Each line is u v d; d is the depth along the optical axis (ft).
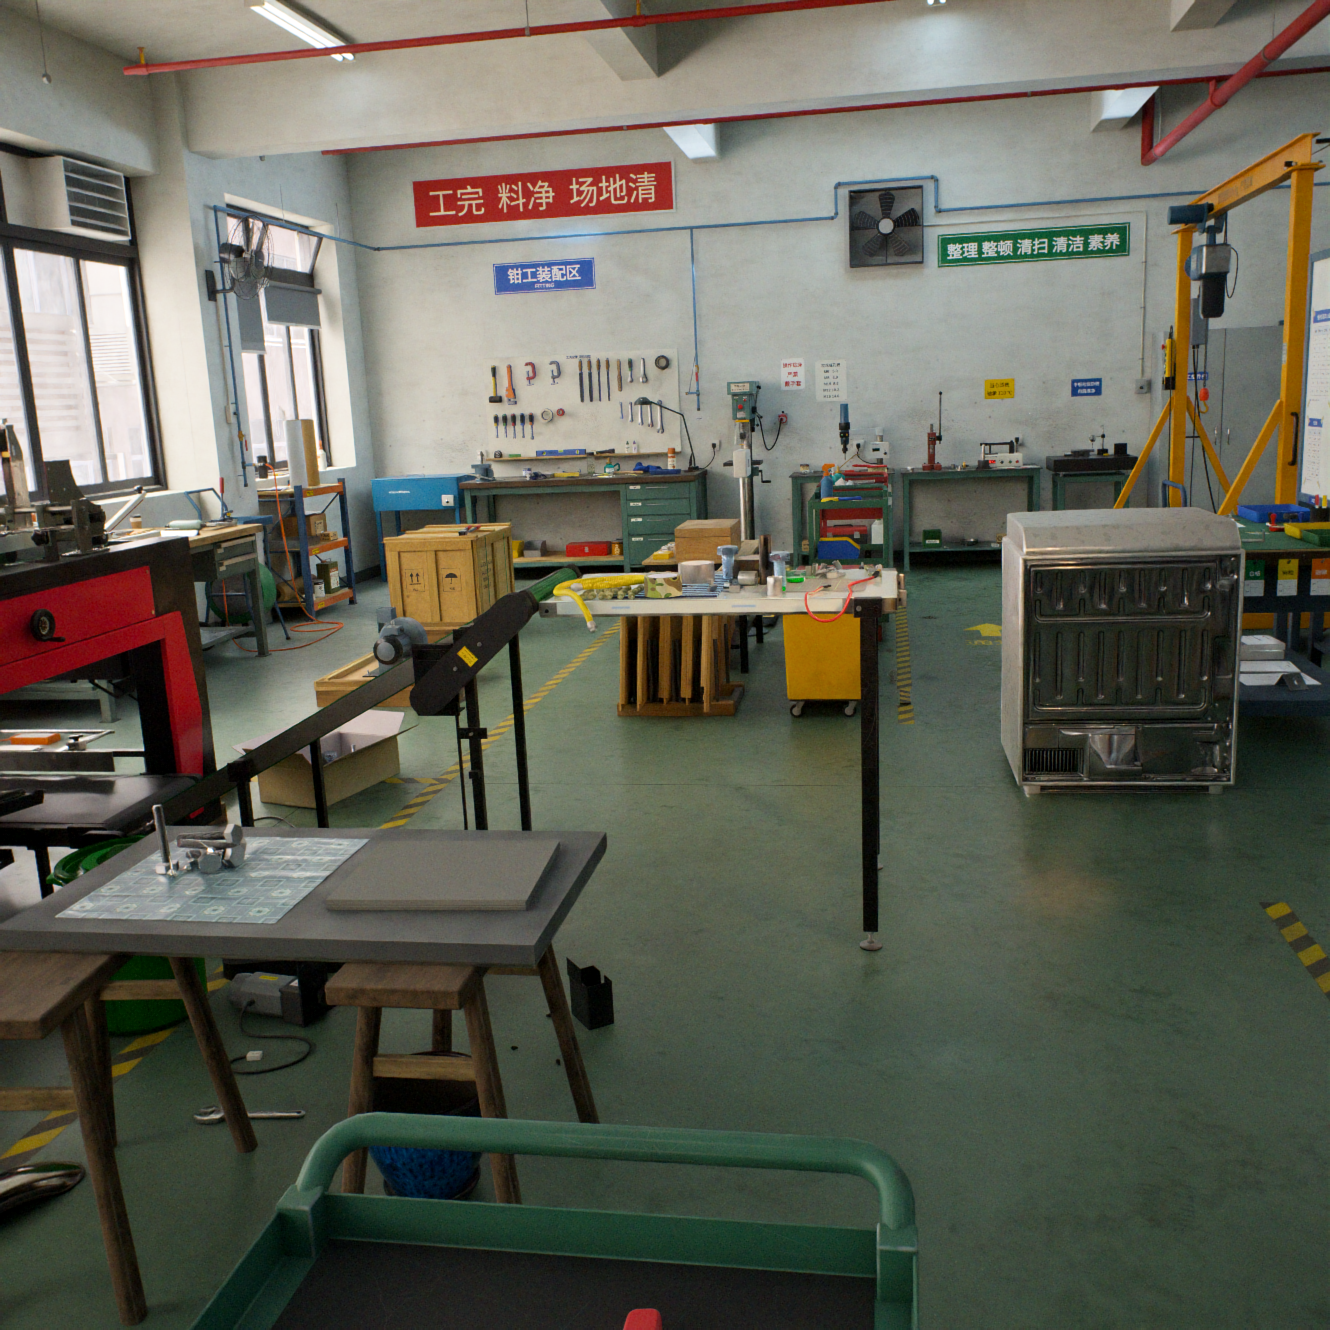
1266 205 32.789
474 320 36.803
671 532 34.775
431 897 7.369
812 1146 3.320
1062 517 15.752
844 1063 9.441
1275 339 32.042
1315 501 17.777
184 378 28.033
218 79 26.816
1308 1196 7.684
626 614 11.213
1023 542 14.822
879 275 34.708
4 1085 9.682
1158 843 13.573
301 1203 3.328
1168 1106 8.695
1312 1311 6.747
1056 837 13.890
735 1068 9.442
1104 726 15.078
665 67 25.294
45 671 12.122
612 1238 3.276
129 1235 7.083
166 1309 7.163
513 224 36.056
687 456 36.591
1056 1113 8.673
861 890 12.675
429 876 7.700
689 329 35.846
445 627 26.860
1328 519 17.683
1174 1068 9.167
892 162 34.063
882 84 24.700
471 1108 7.764
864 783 11.028
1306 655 22.099
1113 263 33.673
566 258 36.006
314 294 35.723
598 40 22.509
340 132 26.621
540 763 17.654
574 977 10.156
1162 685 14.860
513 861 7.887
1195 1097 8.788
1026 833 14.055
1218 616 14.608
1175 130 28.745
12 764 14.503
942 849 13.689
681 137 31.291
